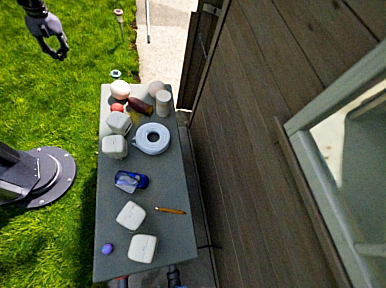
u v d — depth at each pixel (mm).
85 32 2224
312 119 447
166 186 877
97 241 731
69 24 2205
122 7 2526
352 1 367
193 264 1370
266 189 690
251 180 787
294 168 503
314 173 452
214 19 1127
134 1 2635
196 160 1691
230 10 851
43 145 1555
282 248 627
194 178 1663
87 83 1910
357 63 343
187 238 796
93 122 1712
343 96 373
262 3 629
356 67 345
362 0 351
